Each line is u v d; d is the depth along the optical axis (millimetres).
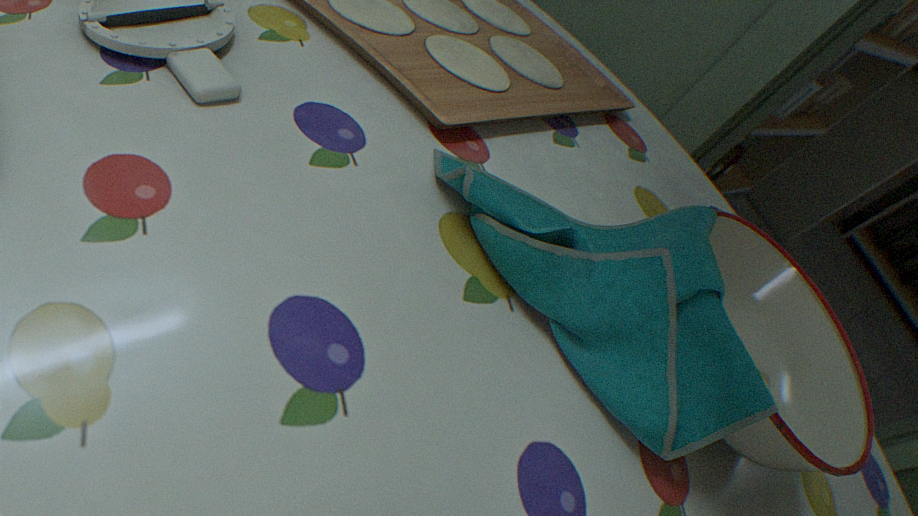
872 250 1145
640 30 779
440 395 205
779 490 179
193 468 198
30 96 273
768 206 1213
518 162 257
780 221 1184
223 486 196
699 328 161
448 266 228
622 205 249
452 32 300
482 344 213
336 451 198
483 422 200
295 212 238
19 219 240
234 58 285
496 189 246
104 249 232
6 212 242
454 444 198
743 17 556
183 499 195
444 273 226
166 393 208
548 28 311
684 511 181
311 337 215
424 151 256
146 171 248
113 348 215
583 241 202
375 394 206
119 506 194
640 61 826
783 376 183
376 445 199
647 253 177
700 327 160
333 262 228
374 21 294
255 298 222
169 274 227
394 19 297
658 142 279
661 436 176
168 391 209
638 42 802
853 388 143
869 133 767
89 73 280
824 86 720
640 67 835
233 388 208
